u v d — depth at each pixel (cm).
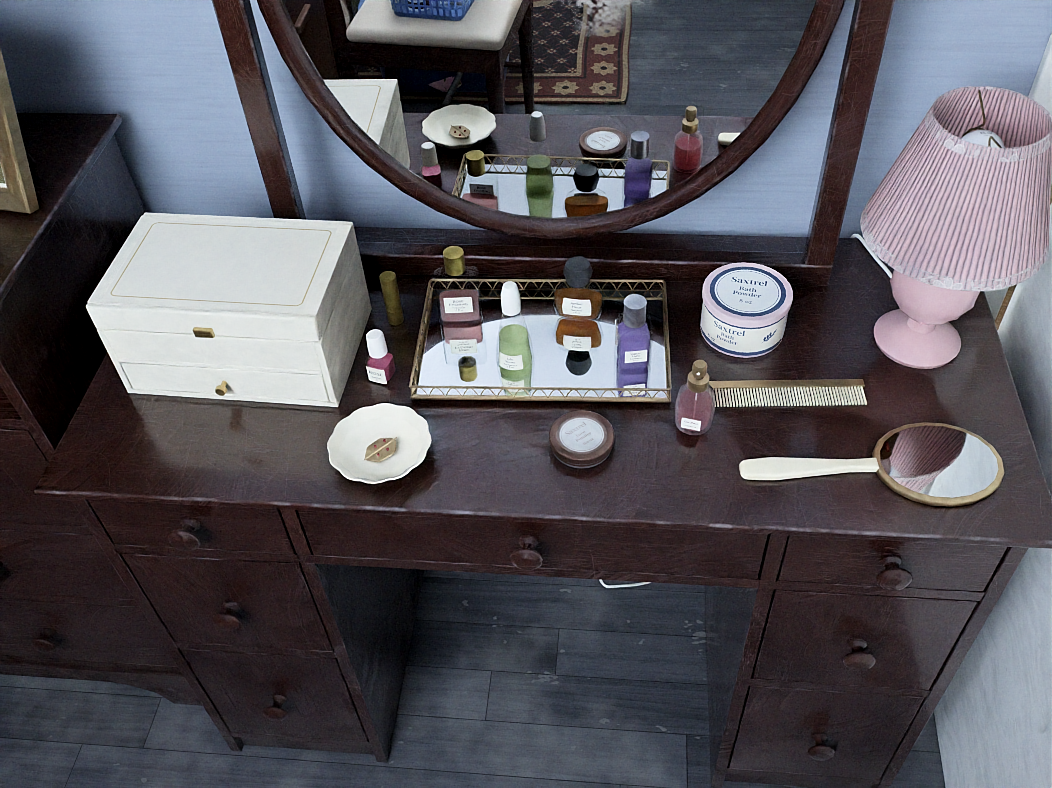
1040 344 128.1
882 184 106.1
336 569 128.1
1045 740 118.8
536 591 182.8
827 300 124.3
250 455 111.3
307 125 130.4
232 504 107.4
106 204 130.0
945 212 97.6
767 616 119.1
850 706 132.8
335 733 155.4
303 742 162.1
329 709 149.0
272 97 114.8
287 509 107.2
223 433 113.7
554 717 166.2
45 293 117.1
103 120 127.6
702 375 104.7
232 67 110.9
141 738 166.9
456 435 111.9
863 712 133.7
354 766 162.1
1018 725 127.3
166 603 129.4
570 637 176.1
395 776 160.6
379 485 107.6
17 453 121.5
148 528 116.4
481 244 134.8
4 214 114.7
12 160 110.6
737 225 135.8
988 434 108.6
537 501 105.2
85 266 125.5
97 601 147.5
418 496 106.3
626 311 110.2
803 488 104.8
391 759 162.6
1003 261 99.0
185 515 113.6
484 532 110.5
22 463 123.0
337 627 129.9
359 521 111.2
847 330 120.5
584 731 164.3
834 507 103.0
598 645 174.8
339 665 138.8
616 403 114.1
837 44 115.5
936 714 161.1
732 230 136.5
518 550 108.2
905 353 115.6
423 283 129.9
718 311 114.8
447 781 159.7
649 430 111.2
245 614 129.6
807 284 125.8
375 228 138.3
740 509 103.3
